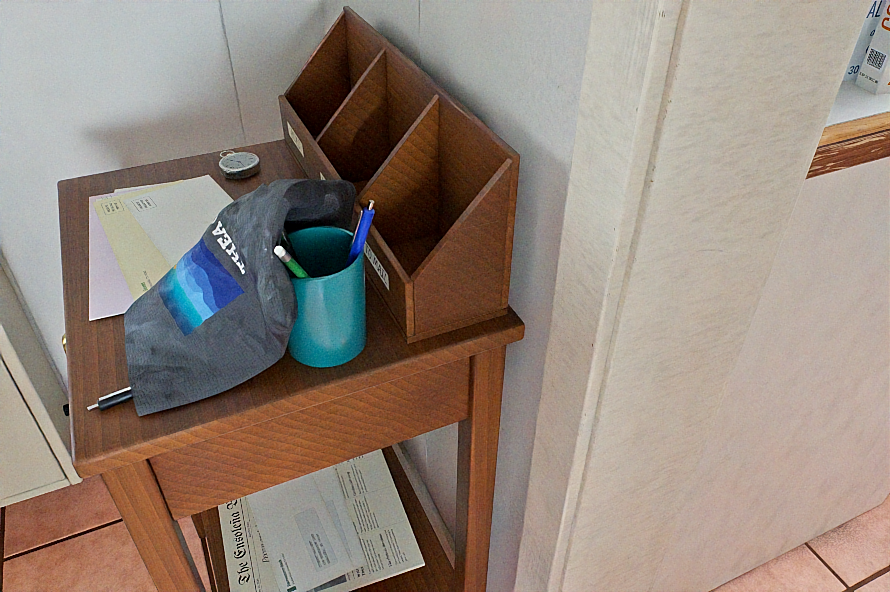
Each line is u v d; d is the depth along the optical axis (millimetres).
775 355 818
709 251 547
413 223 743
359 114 802
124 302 676
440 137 692
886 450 1194
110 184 860
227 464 632
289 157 918
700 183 495
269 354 592
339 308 574
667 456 725
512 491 881
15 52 961
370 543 1036
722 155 488
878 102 640
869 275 802
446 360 643
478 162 626
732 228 543
